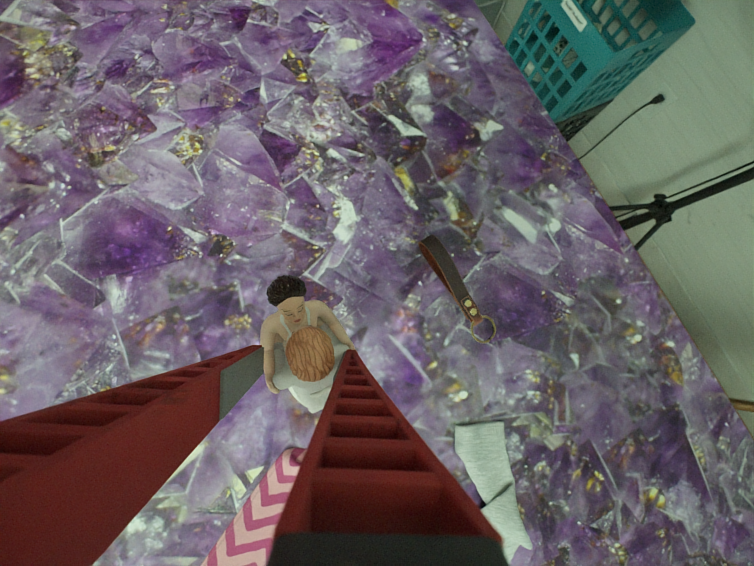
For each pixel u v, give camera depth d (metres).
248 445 0.301
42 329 0.301
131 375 0.302
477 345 0.347
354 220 0.360
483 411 0.333
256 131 0.369
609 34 1.009
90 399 0.065
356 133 0.383
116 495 0.054
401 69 0.410
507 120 0.413
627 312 0.376
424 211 0.373
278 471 0.295
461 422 0.328
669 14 0.852
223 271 0.332
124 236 0.328
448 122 0.402
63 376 0.295
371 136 0.385
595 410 0.347
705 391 0.367
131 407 0.062
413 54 0.418
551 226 0.388
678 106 0.961
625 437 0.345
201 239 0.336
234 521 0.286
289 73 0.390
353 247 0.354
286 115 0.378
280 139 0.370
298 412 0.312
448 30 0.433
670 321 0.381
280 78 0.387
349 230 0.357
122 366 0.303
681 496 0.339
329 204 0.361
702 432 0.356
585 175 0.410
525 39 0.948
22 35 0.360
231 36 0.392
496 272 0.367
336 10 0.418
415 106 0.401
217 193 0.348
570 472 0.330
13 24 0.362
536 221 0.387
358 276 0.348
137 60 0.370
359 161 0.376
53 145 0.338
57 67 0.357
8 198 0.322
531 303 0.364
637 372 0.362
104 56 0.367
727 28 0.792
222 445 0.299
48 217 0.323
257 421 0.307
